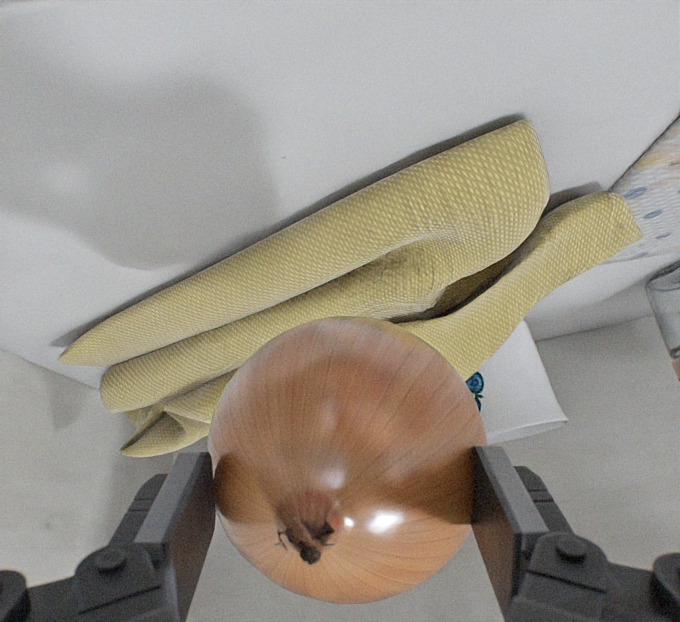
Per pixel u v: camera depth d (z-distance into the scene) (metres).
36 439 0.378
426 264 0.279
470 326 0.321
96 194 0.234
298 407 0.138
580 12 0.193
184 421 0.355
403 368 0.146
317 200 0.269
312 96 0.206
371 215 0.254
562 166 0.283
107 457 0.464
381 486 0.132
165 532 0.113
